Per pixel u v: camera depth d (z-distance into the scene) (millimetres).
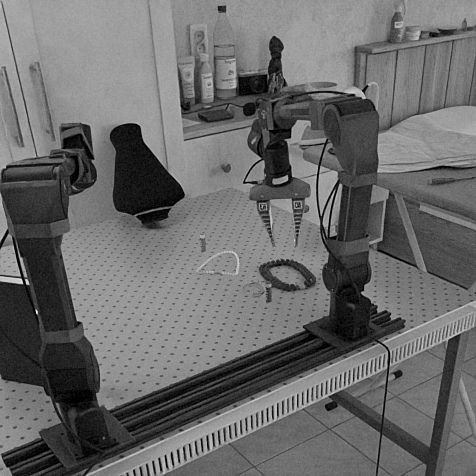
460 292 1577
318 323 1425
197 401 1244
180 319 1514
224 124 2383
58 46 1815
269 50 2751
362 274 1314
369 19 3045
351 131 1134
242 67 2792
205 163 2421
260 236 1891
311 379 1307
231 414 1224
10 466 1118
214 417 1215
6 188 893
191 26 2572
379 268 1697
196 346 1416
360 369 1358
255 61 2814
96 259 1798
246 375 1289
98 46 1875
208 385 1260
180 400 1223
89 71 1893
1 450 1156
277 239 1869
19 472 1083
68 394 1060
